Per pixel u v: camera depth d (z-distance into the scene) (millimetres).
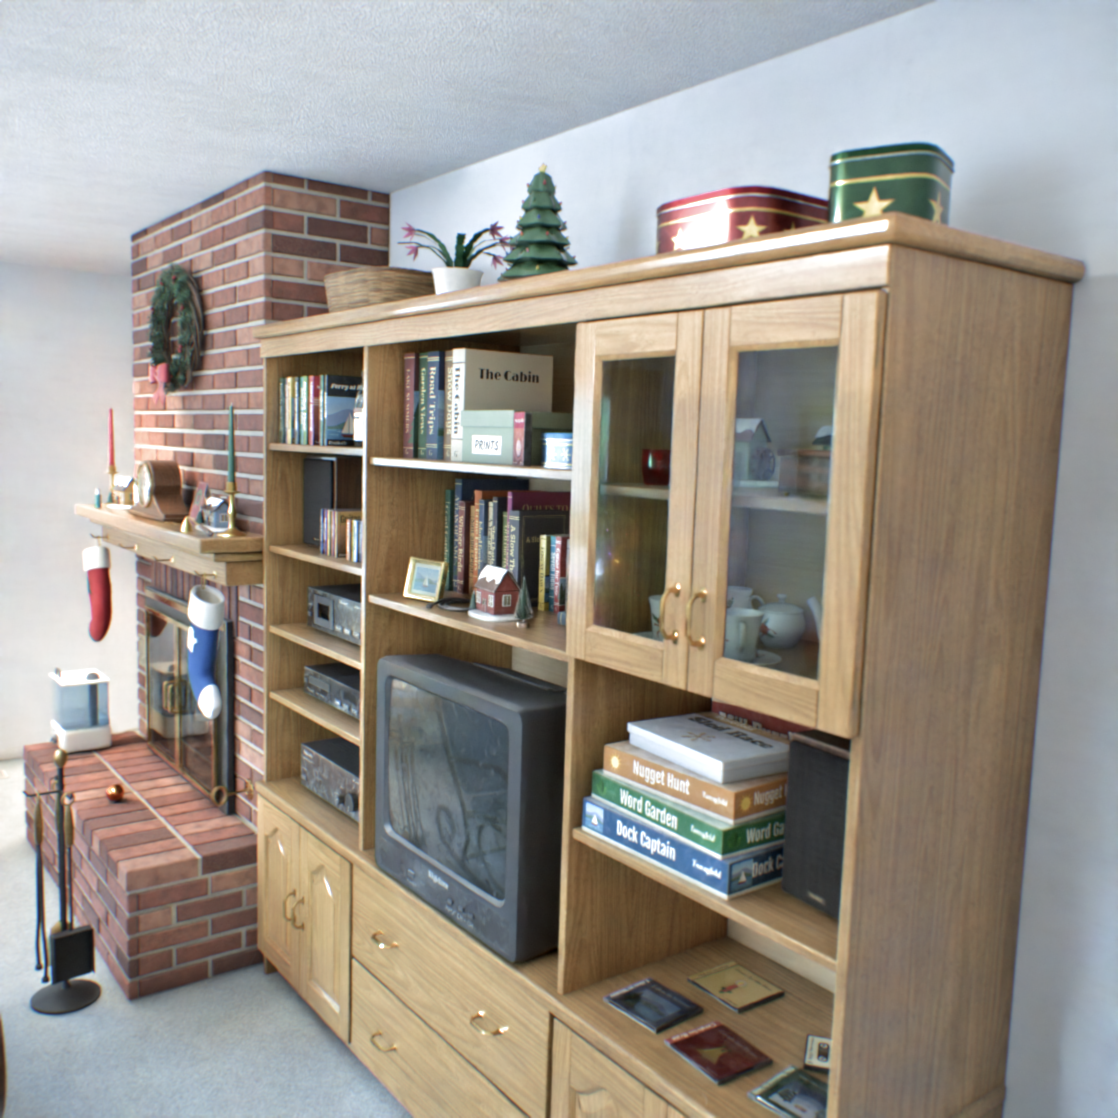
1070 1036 1697
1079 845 1671
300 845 2950
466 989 2261
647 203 2405
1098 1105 1665
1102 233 1600
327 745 3131
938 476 1474
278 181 3137
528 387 2510
